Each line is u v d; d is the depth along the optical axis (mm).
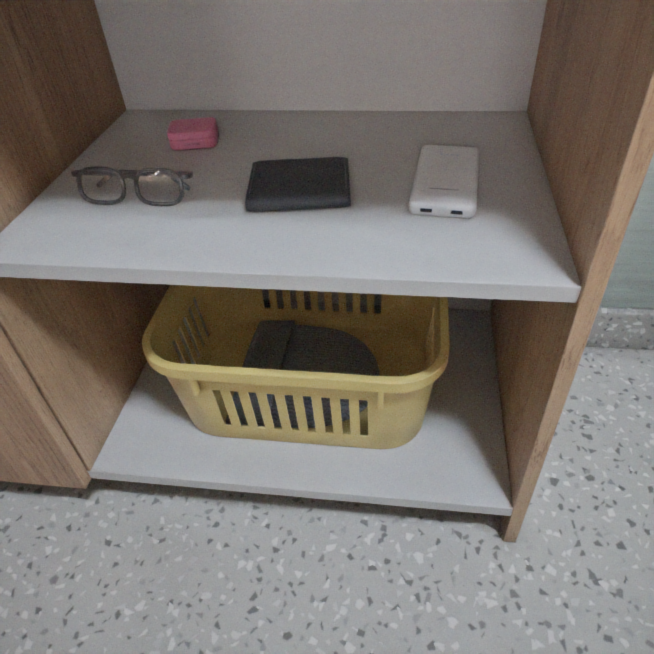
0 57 581
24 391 648
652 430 905
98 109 765
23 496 867
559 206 571
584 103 504
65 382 722
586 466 861
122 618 726
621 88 415
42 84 648
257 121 783
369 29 725
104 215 610
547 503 819
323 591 740
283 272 519
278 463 787
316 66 764
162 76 800
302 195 589
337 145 714
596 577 737
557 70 609
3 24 583
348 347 923
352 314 970
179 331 1003
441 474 763
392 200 607
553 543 774
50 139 667
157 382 913
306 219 586
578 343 520
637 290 967
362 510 824
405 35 724
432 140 713
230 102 812
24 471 774
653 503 811
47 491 871
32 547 804
